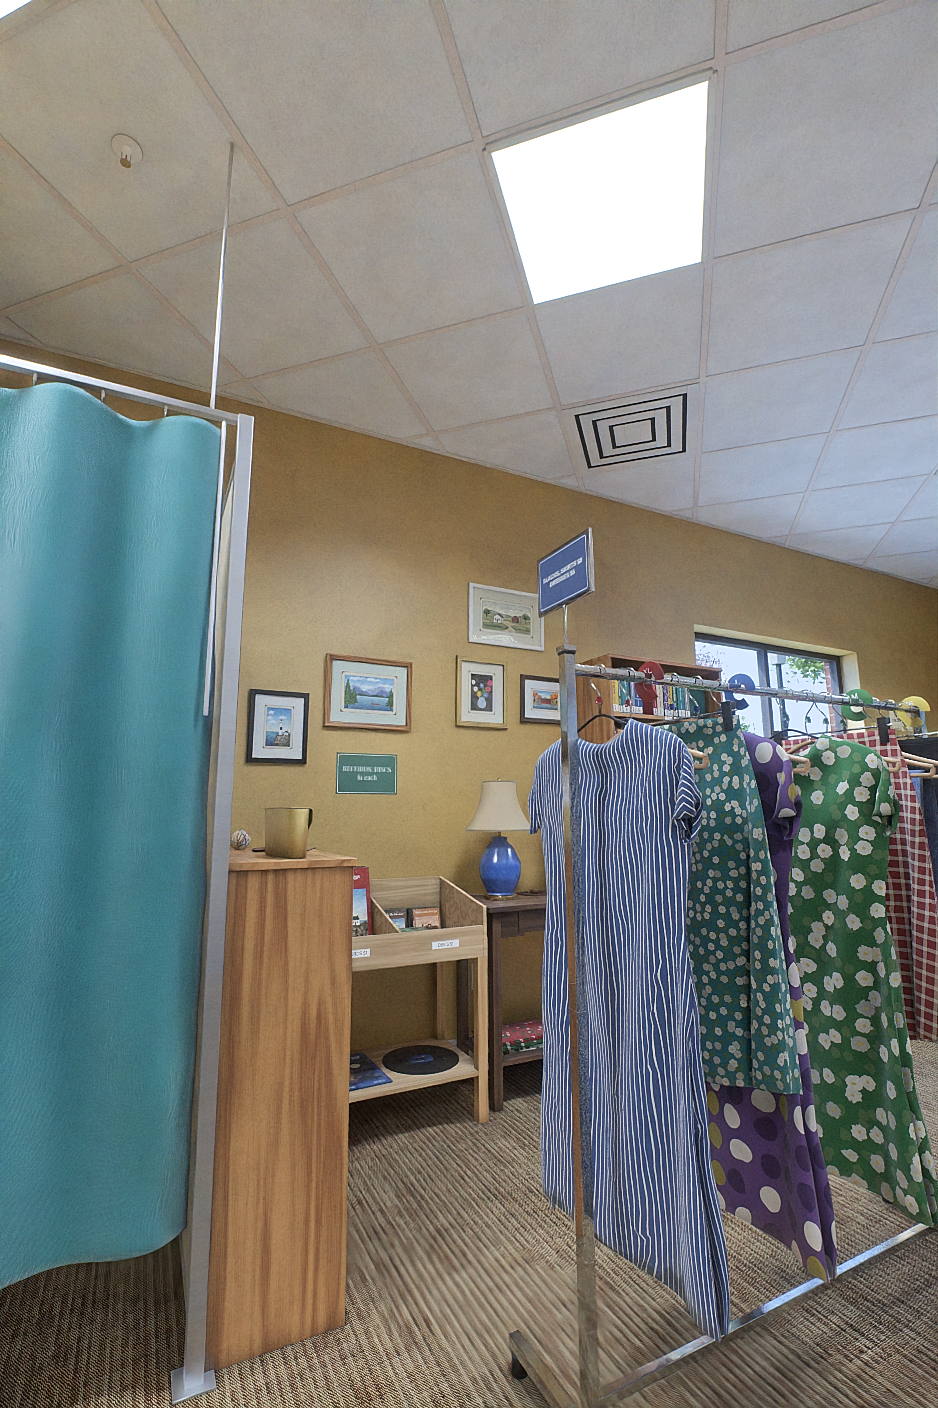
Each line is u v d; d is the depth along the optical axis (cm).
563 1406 113.3
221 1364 128.2
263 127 166.4
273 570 273.1
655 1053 111.5
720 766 128.7
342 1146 145.1
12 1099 117.7
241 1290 131.8
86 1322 139.9
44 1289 149.6
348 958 152.2
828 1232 109.9
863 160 175.1
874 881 136.7
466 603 313.9
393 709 287.2
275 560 274.2
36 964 123.7
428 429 299.9
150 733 138.6
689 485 353.2
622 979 120.0
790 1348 132.2
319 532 285.2
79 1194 123.2
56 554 133.7
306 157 174.3
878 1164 132.9
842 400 279.3
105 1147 125.1
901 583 494.9
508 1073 276.4
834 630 446.1
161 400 150.6
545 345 246.4
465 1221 175.6
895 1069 128.5
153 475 149.5
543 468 335.2
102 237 197.7
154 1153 126.7
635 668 336.9
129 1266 157.7
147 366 256.3
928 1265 155.9
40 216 190.6
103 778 137.1
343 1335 136.7
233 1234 132.8
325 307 227.1
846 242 201.0
